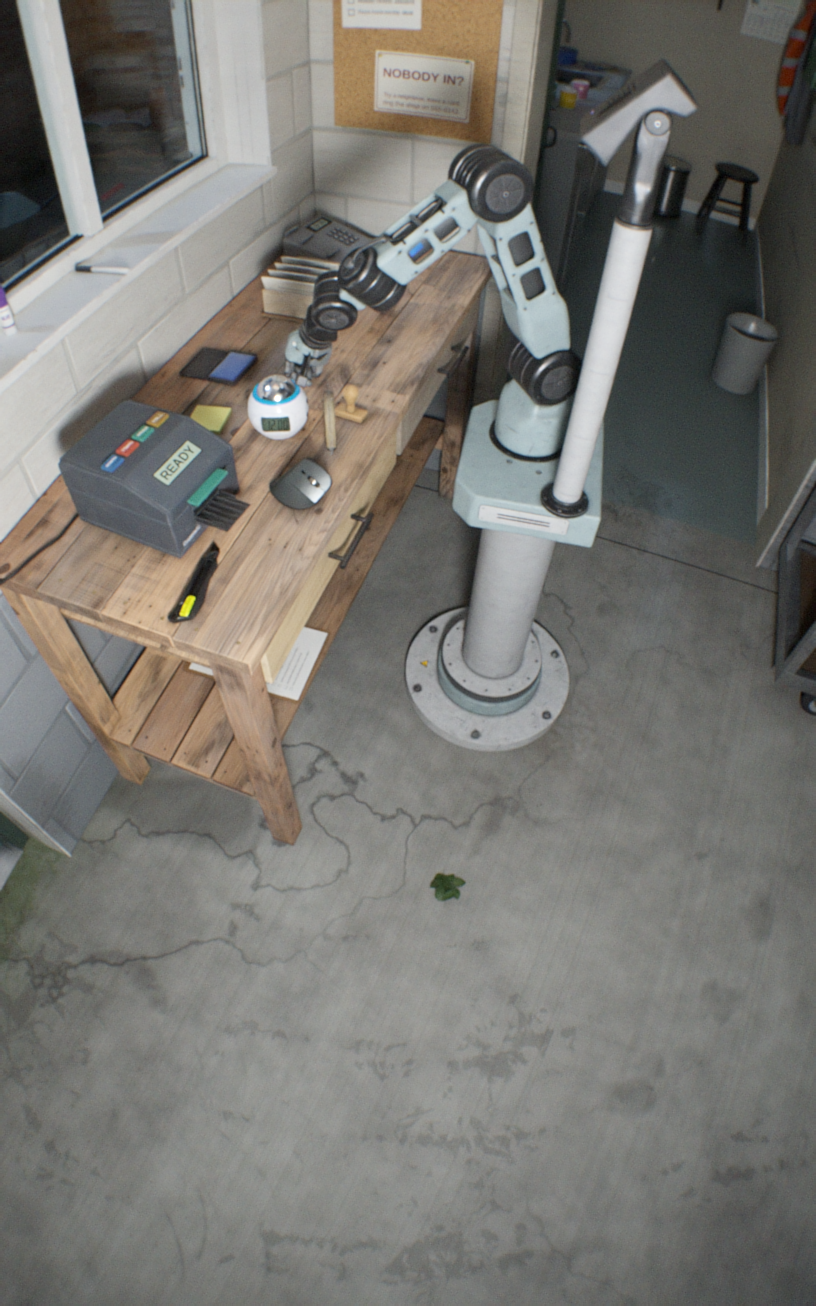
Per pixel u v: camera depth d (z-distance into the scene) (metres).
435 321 1.662
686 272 3.744
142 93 4.796
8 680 1.390
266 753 1.411
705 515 2.580
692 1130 1.449
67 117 1.113
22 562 1.212
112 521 1.215
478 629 1.853
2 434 1.163
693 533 2.524
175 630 1.138
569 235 3.103
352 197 1.900
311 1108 1.490
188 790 1.936
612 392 2.995
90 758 1.793
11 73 3.999
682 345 3.259
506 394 1.342
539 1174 1.406
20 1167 1.355
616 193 4.428
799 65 2.782
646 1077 1.528
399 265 0.975
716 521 2.564
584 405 1.102
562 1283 1.258
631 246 0.869
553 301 1.111
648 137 0.748
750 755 2.021
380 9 1.412
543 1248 1.306
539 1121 1.477
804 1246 1.264
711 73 3.528
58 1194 1.329
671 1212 1.340
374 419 1.437
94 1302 1.194
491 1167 1.418
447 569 2.395
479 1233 1.330
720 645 2.244
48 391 1.238
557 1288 1.251
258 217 1.699
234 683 1.197
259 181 1.596
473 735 1.990
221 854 1.837
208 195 1.525
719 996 1.634
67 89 1.076
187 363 1.554
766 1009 1.608
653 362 3.153
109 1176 1.367
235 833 1.871
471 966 1.689
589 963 1.691
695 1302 1.213
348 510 1.405
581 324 3.316
